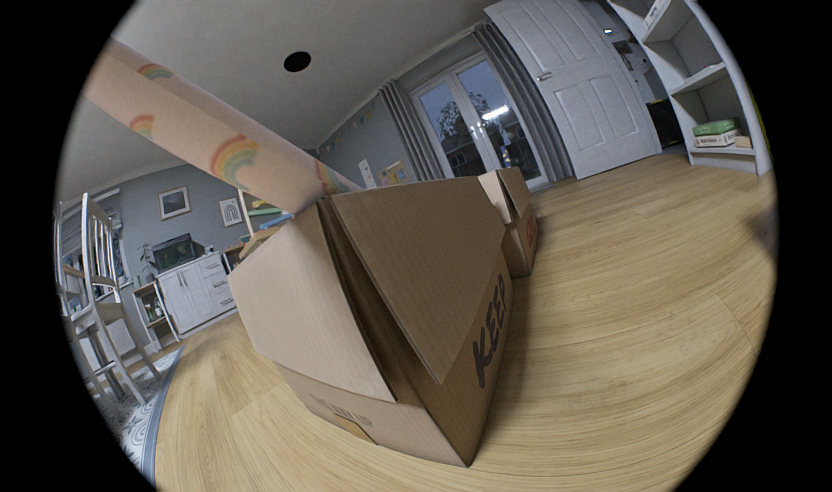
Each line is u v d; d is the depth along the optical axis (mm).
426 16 1782
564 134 1568
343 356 120
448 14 1805
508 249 513
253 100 1990
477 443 157
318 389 200
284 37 1355
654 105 1062
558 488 67
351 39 1828
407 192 173
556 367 215
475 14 1854
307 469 152
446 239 191
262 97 2043
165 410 203
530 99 2017
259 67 1552
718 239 133
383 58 2405
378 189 145
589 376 171
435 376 112
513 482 96
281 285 143
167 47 477
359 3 1327
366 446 193
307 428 237
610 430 92
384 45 2139
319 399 216
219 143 73
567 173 2140
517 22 1362
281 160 100
